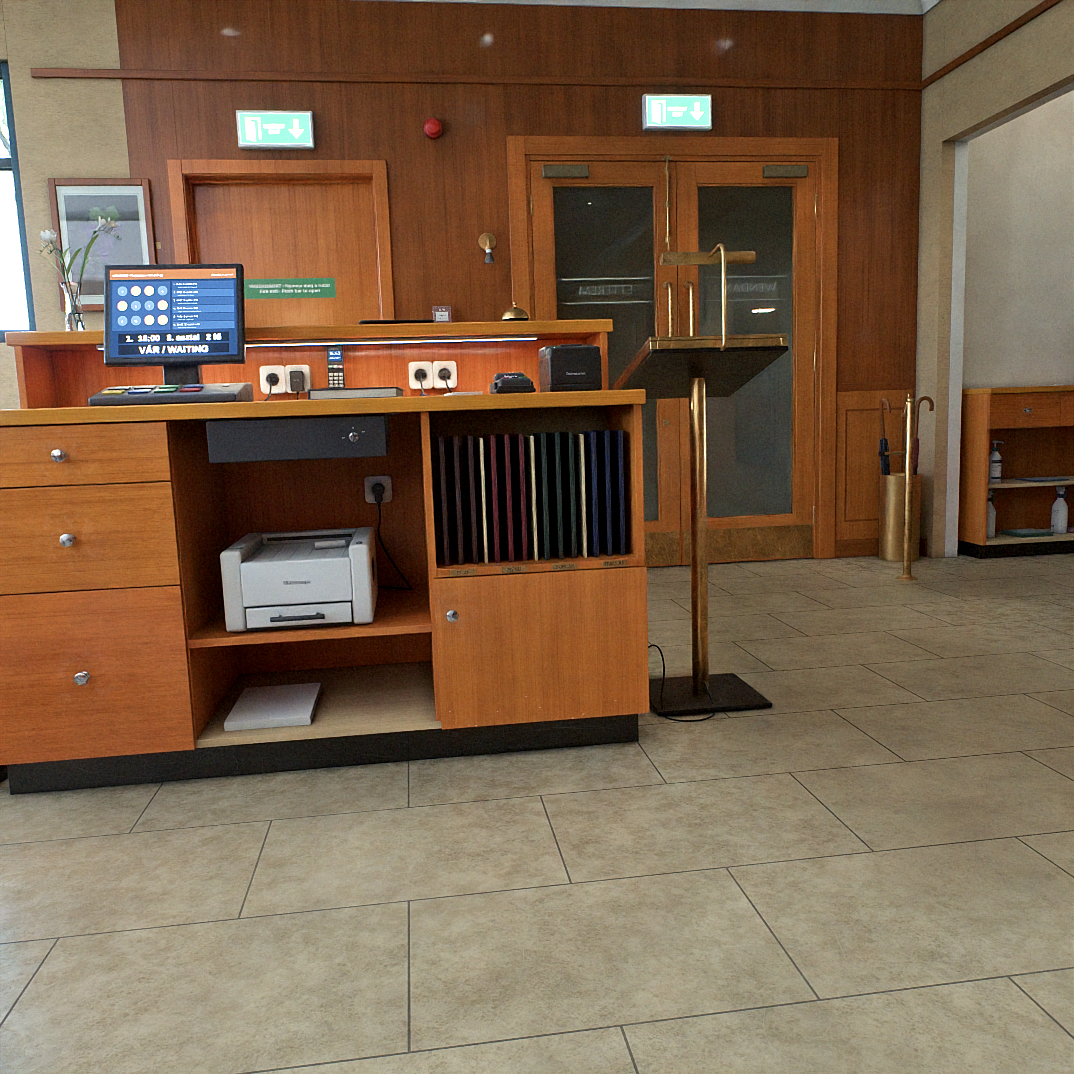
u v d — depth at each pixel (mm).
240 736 2217
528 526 2390
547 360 2373
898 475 4868
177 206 4407
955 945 1452
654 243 4787
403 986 1397
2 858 1862
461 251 4635
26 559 2075
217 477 2592
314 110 4453
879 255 4946
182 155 4396
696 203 4781
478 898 1644
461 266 4645
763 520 5050
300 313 4669
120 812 2064
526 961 1450
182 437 2215
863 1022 1280
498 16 4517
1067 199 5056
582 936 1513
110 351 2278
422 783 2168
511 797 2072
